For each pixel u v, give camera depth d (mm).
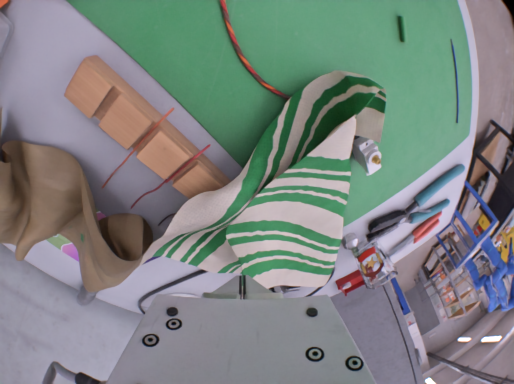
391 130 128
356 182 164
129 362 56
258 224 171
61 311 235
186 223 117
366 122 103
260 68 96
